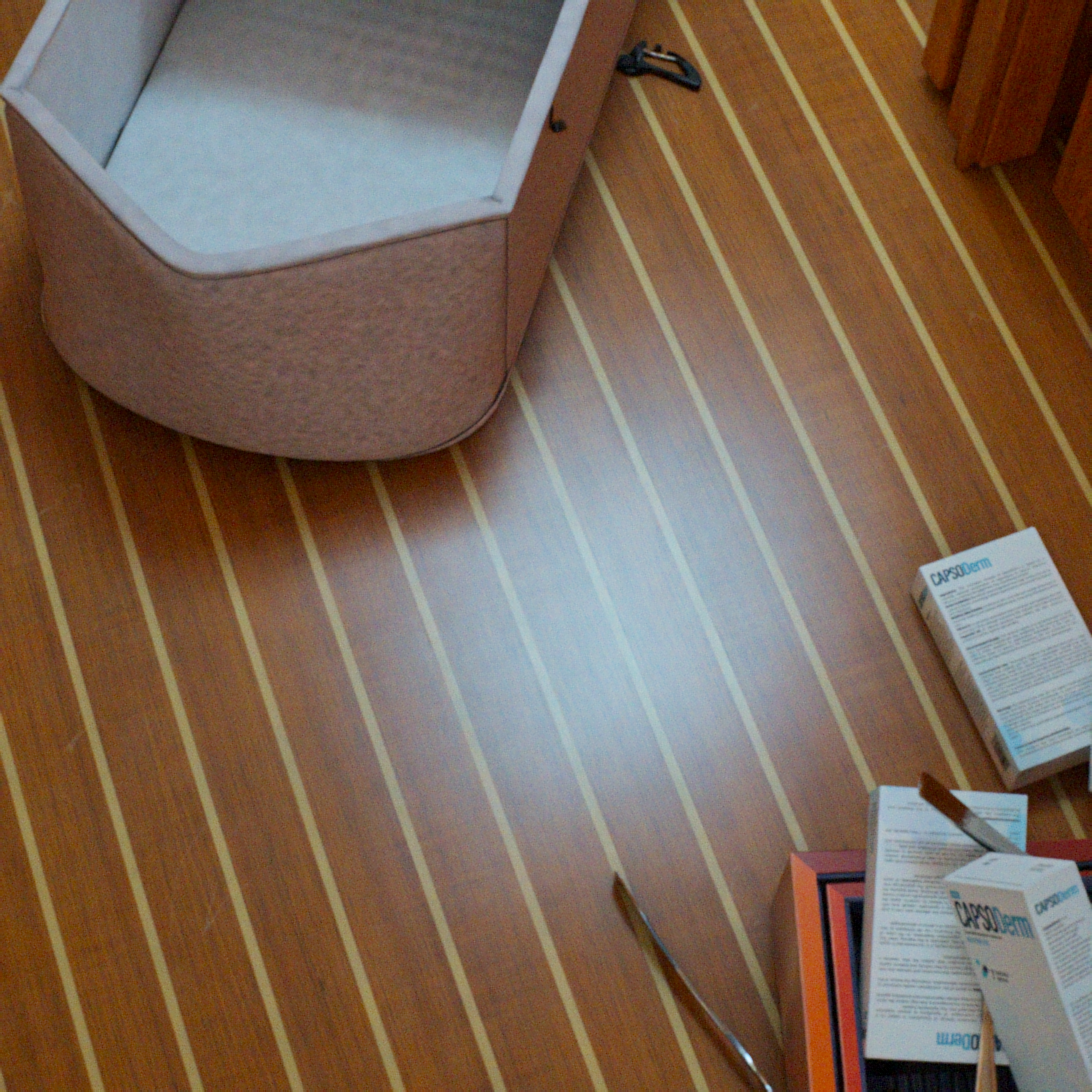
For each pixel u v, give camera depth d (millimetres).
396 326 1394
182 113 1588
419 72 1607
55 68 1442
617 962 1342
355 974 1337
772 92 1652
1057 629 1409
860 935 1279
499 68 1609
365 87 1600
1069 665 1398
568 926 1352
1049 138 1631
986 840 1214
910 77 1661
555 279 1571
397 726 1412
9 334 1546
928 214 1602
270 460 1501
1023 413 1524
